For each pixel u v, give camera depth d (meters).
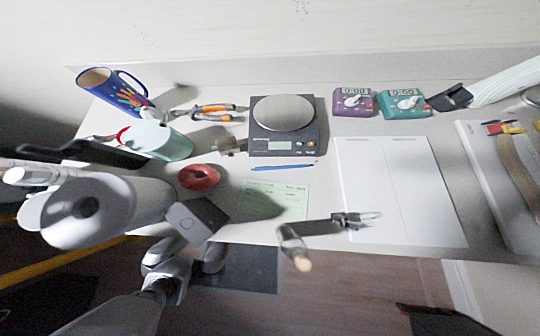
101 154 0.193
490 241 0.199
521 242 0.186
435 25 0.204
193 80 0.316
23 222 0.193
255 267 0.962
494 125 0.229
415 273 0.886
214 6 0.193
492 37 0.216
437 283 0.863
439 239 0.196
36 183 0.178
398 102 0.254
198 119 0.304
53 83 0.361
